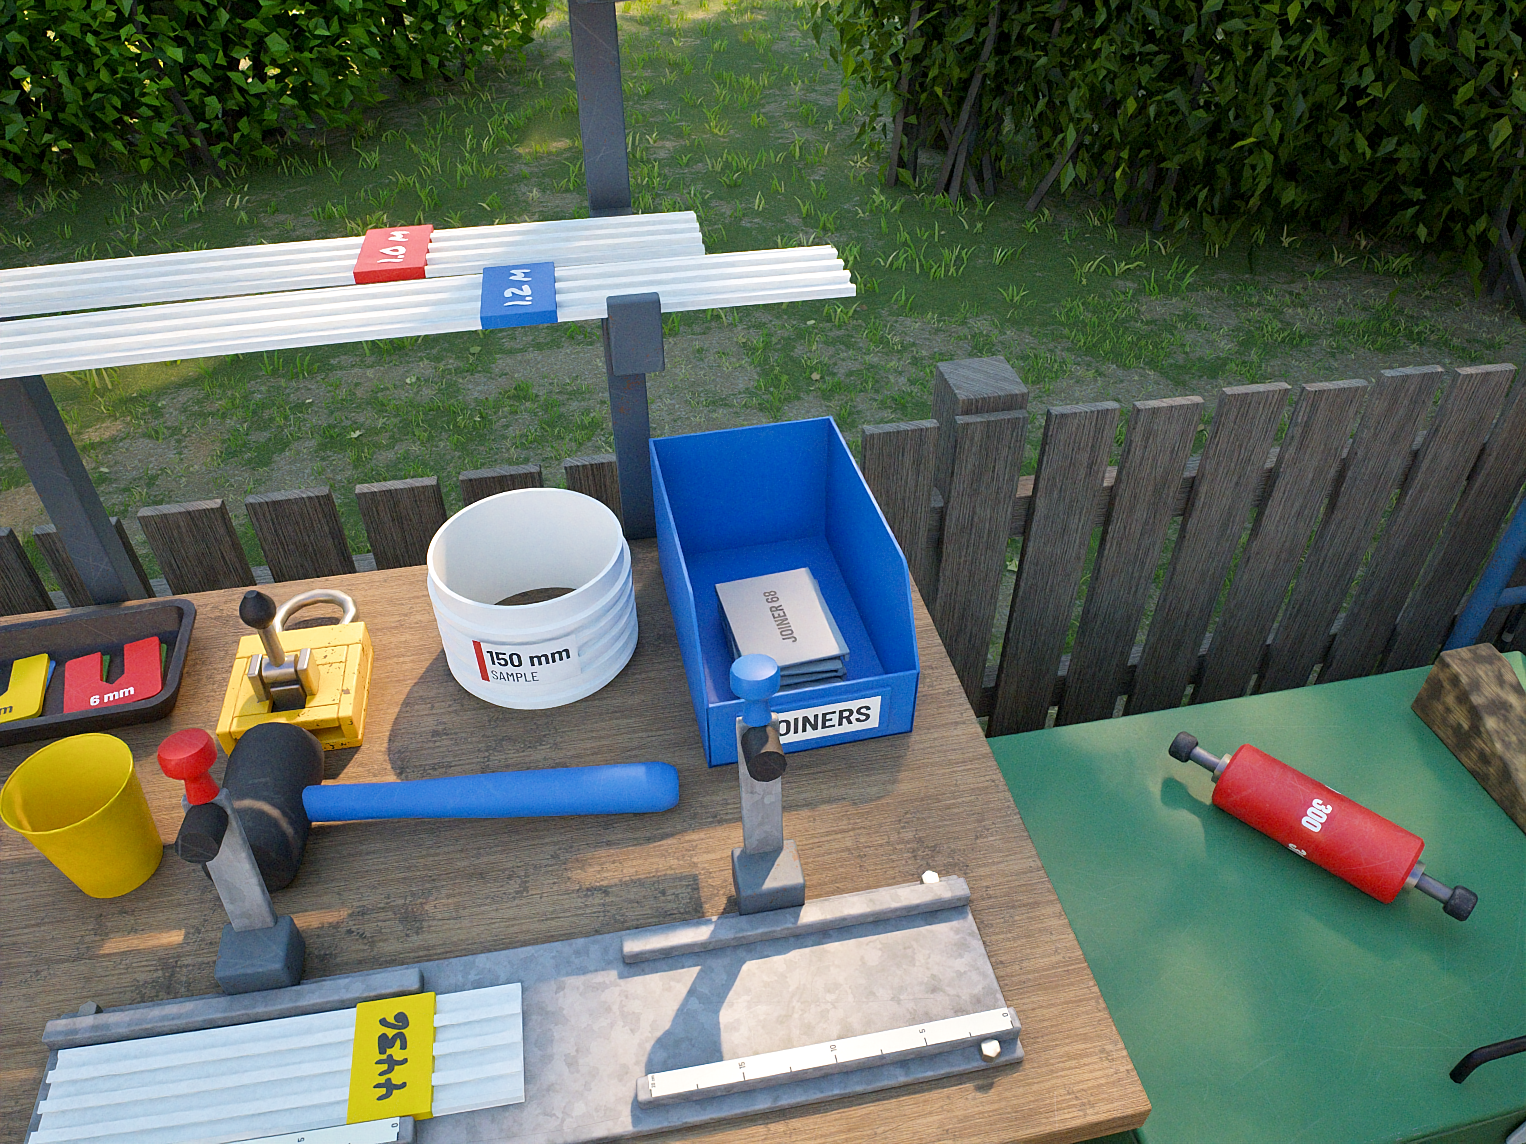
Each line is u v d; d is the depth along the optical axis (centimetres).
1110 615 150.2
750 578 83.5
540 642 74.6
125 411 266.1
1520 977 90.4
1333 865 96.2
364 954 63.2
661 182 383.6
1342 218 346.4
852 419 257.9
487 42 456.5
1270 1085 83.9
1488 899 96.6
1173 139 331.3
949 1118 55.6
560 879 67.3
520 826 70.5
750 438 85.7
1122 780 108.4
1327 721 114.2
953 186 363.0
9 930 64.1
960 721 77.4
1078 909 96.9
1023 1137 54.8
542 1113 55.1
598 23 67.6
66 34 356.5
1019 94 366.5
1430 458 142.0
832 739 75.1
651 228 70.4
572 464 118.1
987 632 147.4
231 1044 57.7
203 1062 56.9
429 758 75.0
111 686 78.7
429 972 61.4
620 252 67.9
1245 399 129.6
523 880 67.2
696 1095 55.2
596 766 70.4
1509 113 254.6
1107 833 103.4
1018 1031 57.6
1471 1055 81.7
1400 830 94.8
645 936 61.9
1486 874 98.7
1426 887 93.4
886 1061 56.8
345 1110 55.0
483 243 69.0
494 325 61.0
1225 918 95.8
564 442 250.6
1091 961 92.8
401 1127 53.4
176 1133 53.9
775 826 63.2
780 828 63.4
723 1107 55.4
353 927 64.6
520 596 88.4
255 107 377.3
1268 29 269.7
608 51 68.8
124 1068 55.9
